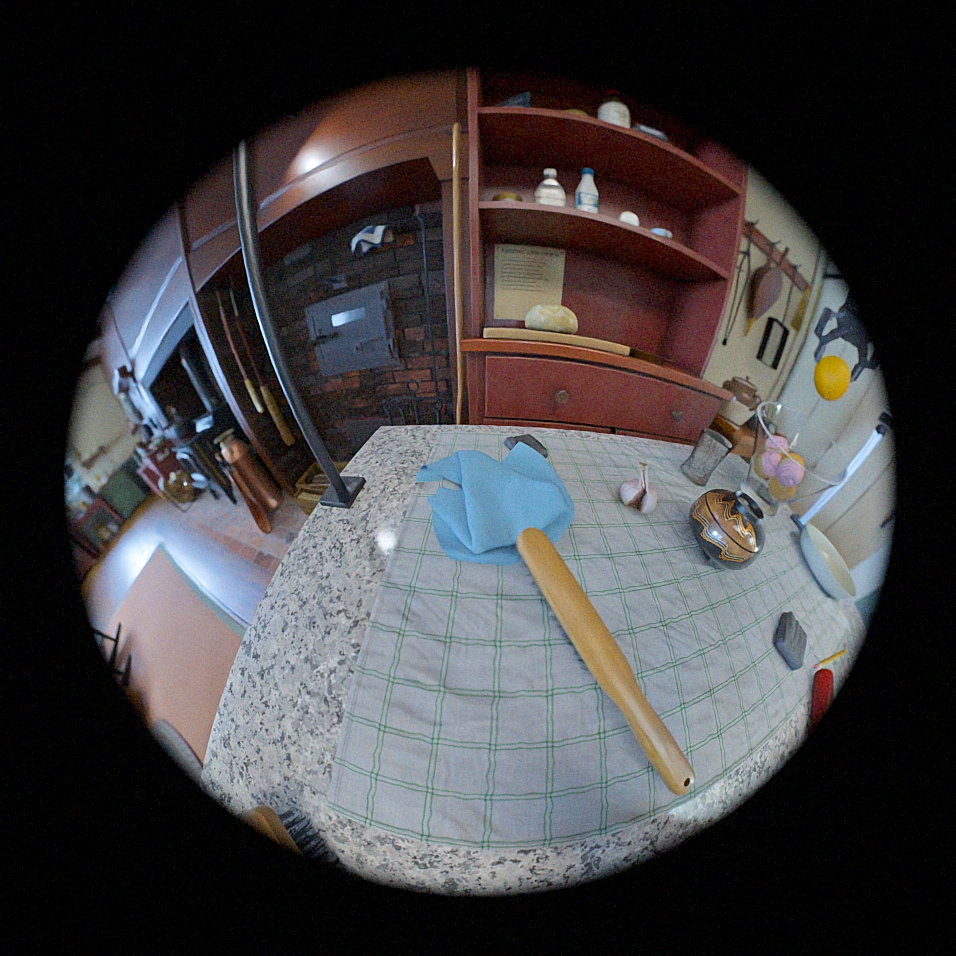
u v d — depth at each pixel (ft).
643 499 0.761
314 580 0.581
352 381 3.002
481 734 0.291
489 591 0.596
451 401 3.239
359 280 1.892
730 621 0.365
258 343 2.277
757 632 0.284
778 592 0.341
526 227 1.048
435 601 0.570
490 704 0.350
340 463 4.142
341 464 4.162
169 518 2.866
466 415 2.639
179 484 2.994
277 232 0.820
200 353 2.444
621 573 0.606
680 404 1.285
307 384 3.002
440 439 1.281
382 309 2.171
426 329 2.467
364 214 1.178
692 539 0.661
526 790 0.170
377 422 3.535
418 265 1.822
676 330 1.545
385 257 1.704
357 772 0.173
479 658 0.444
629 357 1.150
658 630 0.434
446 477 0.972
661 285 1.334
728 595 0.438
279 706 0.243
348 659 0.408
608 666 0.314
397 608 0.545
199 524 2.989
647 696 0.297
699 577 0.530
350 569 0.632
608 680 0.294
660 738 0.170
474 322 1.459
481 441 1.255
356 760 0.198
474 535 0.661
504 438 1.282
